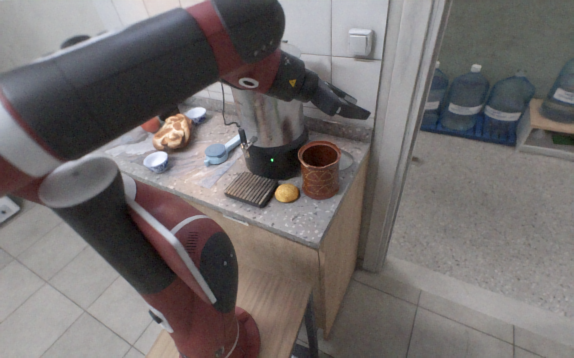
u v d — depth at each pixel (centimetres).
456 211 189.1
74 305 171.0
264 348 73.1
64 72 25.2
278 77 49.1
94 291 176.2
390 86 90.6
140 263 39.4
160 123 133.9
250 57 34.6
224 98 128.8
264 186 92.4
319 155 91.0
